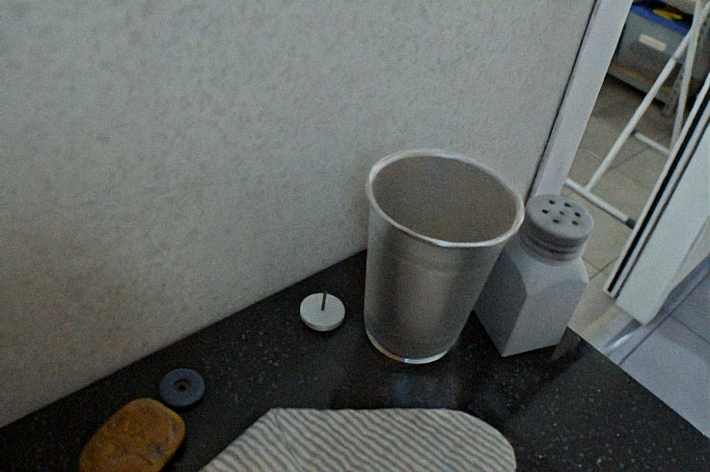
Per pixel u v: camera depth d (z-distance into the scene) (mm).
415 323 338
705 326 1734
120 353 339
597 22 475
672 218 1530
